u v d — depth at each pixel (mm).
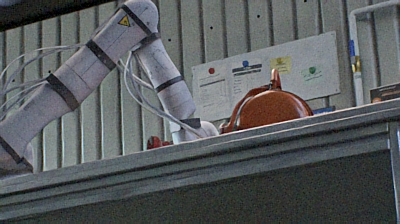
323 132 1333
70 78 2477
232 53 4789
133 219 1769
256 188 1602
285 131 1354
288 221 1848
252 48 4741
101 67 2494
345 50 4508
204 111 4786
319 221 1861
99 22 5232
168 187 1433
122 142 5006
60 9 994
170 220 1791
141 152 1460
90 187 1497
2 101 5446
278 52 4657
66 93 2471
